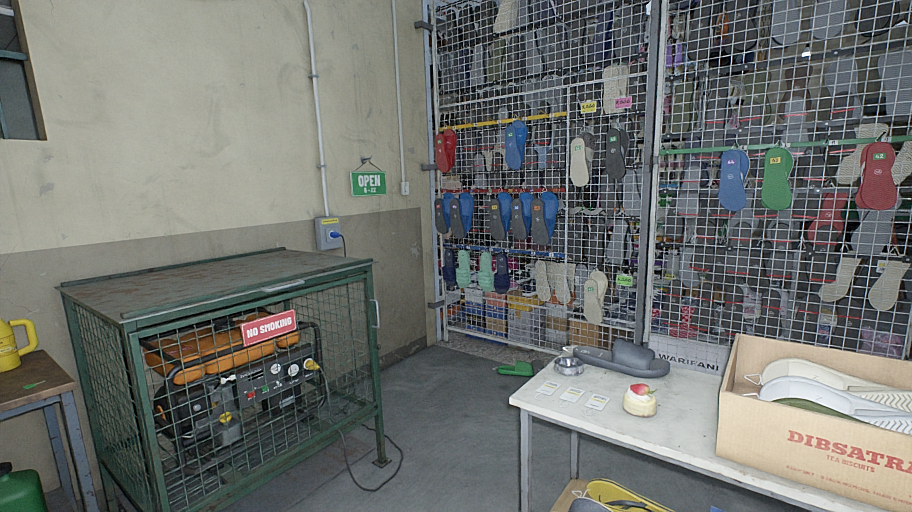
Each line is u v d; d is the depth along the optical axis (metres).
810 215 2.028
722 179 2.077
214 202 2.065
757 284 2.291
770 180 1.968
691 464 0.908
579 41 2.531
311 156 2.468
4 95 3.315
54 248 1.620
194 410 1.561
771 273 2.146
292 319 1.581
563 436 2.234
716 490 1.822
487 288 3.168
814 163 1.987
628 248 2.686
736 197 2.054
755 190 2.128
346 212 2.704
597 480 1.404
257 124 2.200
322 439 1.777
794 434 0.808
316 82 2.408
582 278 2.787
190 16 1.914
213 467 1.597
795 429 0.806
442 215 3.163
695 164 2.368
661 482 1.880
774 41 2.026
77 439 1.341
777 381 1.007
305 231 2.480
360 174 2.706
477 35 2.934
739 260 2.232
